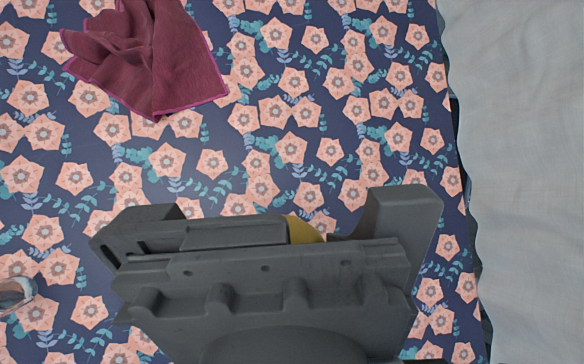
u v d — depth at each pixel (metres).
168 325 0.060
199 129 0.328
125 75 0.316
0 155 0.293
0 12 0.299
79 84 0.309
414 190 0.072
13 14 0.301
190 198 0.323
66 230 0.300
